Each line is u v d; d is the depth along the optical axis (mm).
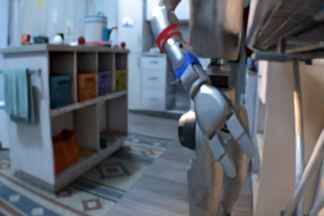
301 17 272
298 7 226
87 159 1912
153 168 2116
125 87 2511
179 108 4157
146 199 1629
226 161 464
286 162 1175
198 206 655
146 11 3907
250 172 2055
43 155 1506
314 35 300
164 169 2105
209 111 491
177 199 1643
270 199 1231
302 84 1096
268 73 1154
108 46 2183
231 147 808
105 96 2095
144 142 2752
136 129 3253
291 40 267
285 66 1116
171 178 1946
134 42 3908
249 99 2219
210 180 620
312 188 1137
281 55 250
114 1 4529
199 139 621
